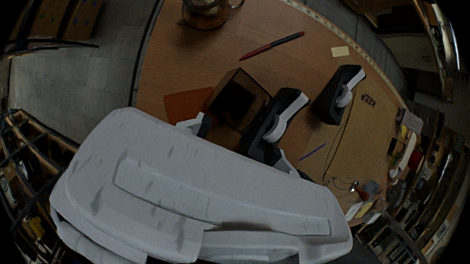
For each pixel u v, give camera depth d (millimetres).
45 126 926
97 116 1046
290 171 128
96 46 799
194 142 88
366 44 1035
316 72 290
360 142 370
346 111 331
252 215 70
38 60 573
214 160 85
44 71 688
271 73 285
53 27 255
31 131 764
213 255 55
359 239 1592
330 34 259
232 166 88
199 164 77
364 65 290
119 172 52
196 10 163
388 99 335
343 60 283
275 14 241
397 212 976
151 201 52
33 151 528
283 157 144
